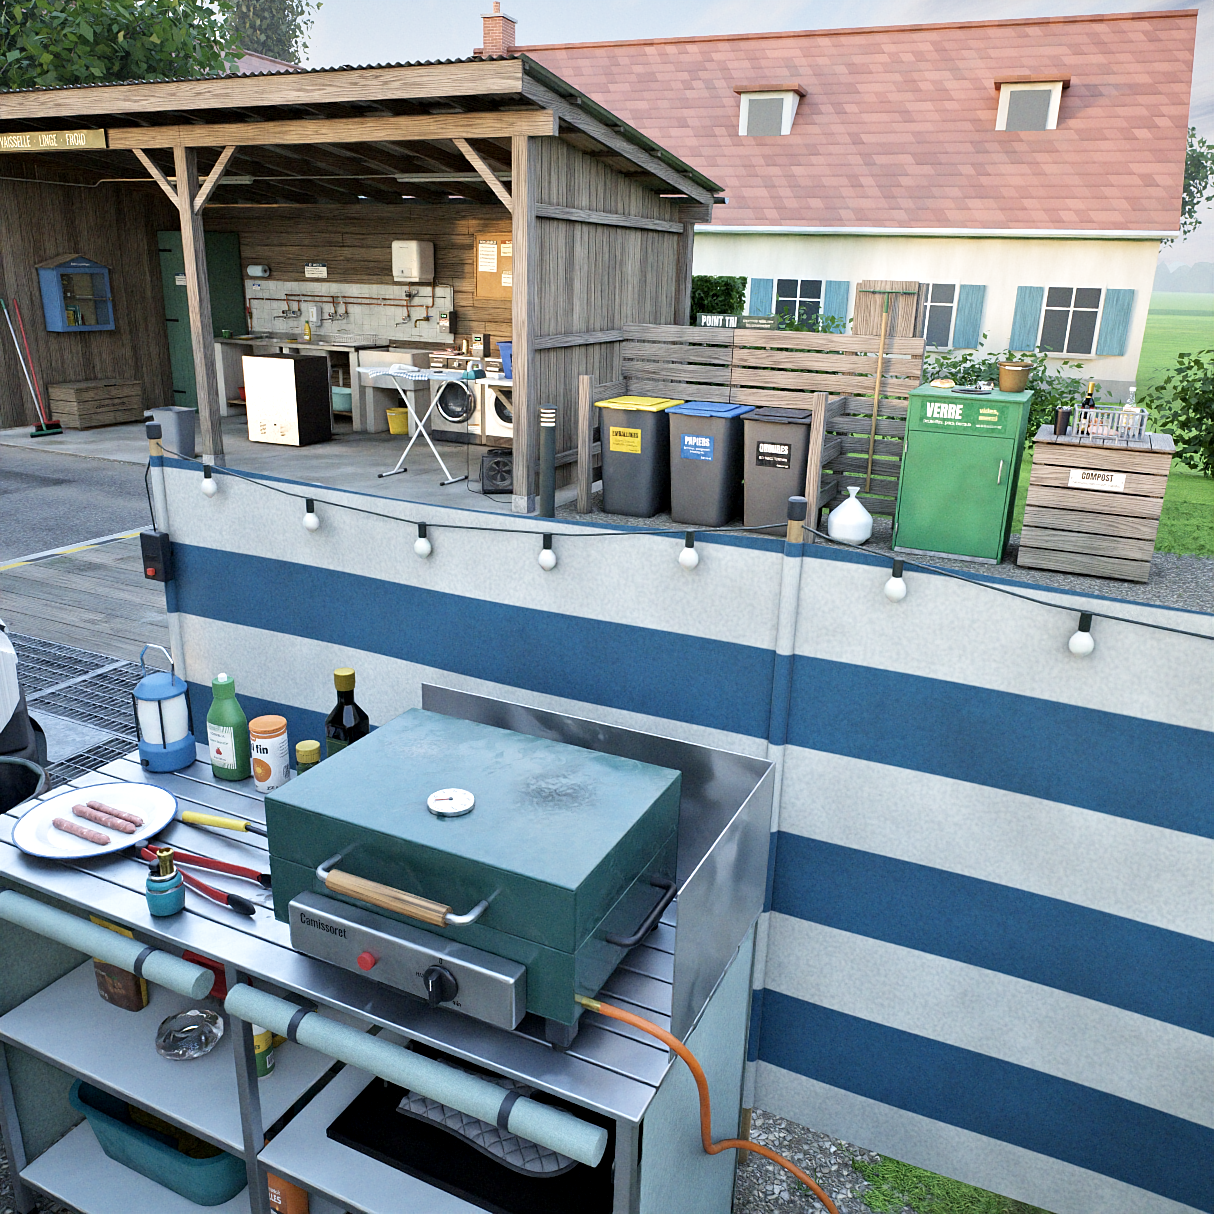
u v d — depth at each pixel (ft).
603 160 28.661
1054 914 5.495
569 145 24.376
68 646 15.523
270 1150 5.035
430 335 35.751
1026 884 5.518
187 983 4.635
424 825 4.209
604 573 6.085
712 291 32.250
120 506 24.311
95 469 28.446
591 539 6.061
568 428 26.614
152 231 37.299
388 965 4.182
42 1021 5.841
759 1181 6.695
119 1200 5.984
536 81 21.314
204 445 28.612
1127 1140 5.677
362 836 4.212
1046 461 20.385
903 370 23.023
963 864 5.644
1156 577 20.789
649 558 5.942
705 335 24.777
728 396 24.943
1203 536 24.308
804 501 5.426
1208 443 37.617
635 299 29.055
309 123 24.389
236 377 38.564
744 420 22.807
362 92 22.079
